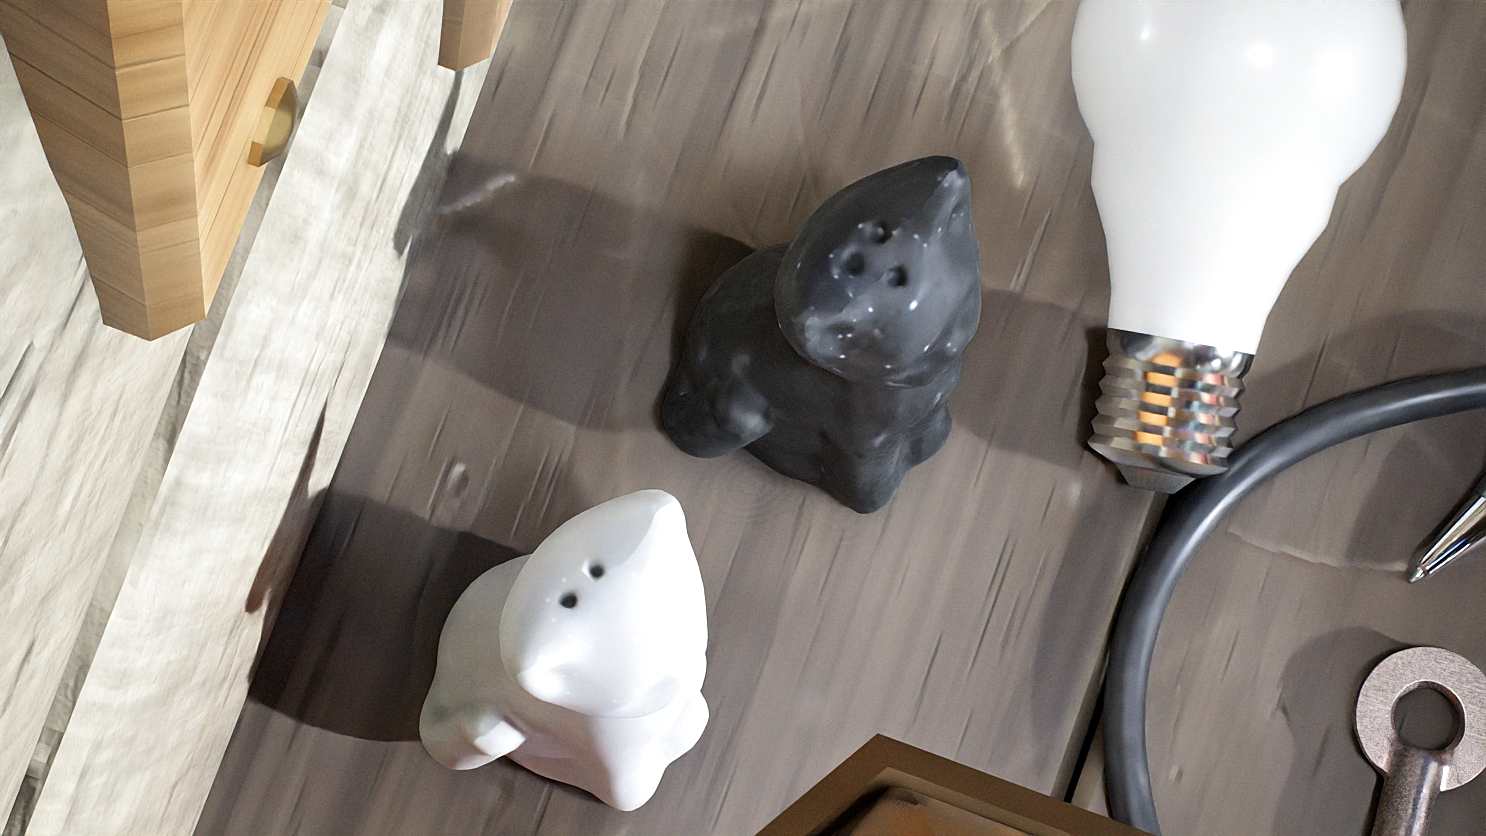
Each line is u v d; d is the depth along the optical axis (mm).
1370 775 781
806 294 678
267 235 566
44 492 414
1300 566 787
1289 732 781
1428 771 772
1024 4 805
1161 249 762
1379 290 799
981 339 792
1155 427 766
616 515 670
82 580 474
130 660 563
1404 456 793
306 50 410
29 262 366
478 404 783
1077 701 780
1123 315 770
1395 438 793
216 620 644
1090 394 791
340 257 625
